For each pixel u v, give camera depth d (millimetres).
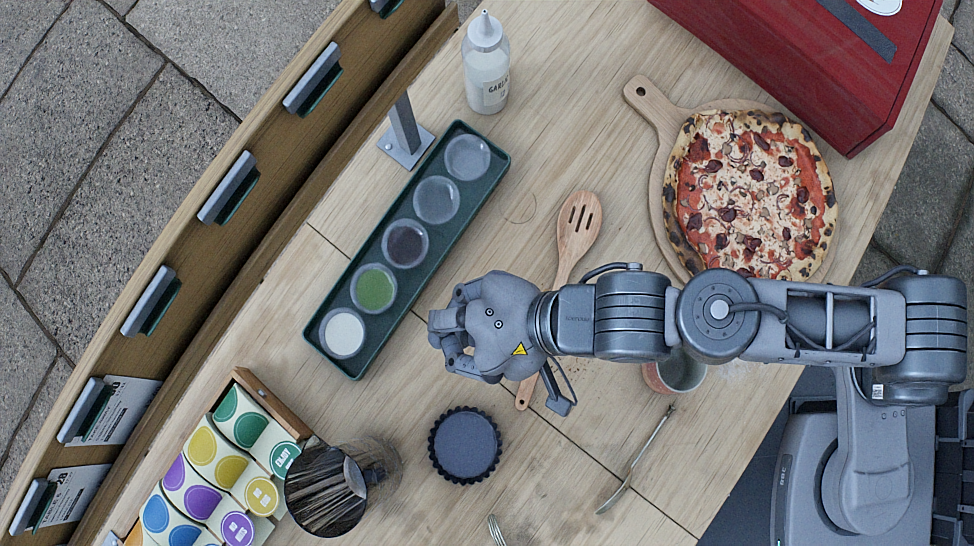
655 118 944
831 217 900
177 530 764
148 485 868
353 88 622
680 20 972
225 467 783
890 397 721
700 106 947
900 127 956
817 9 838
